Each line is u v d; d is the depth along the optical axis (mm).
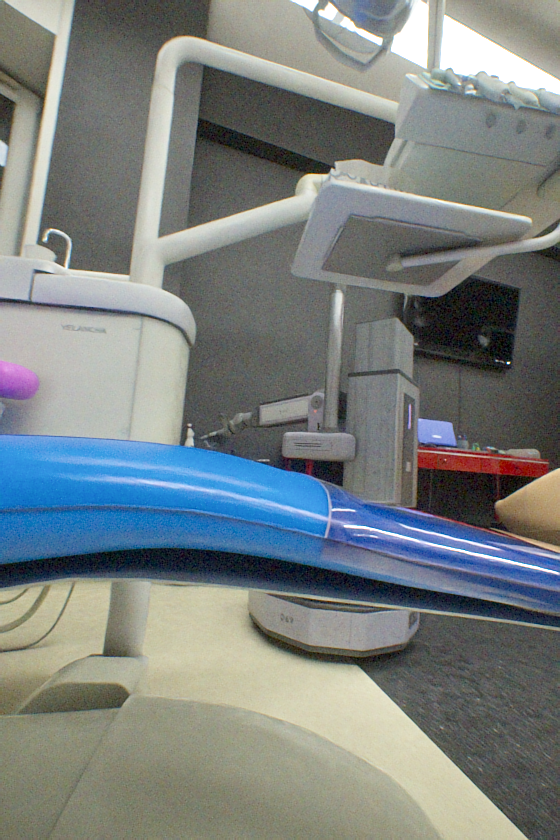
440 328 2767
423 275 956
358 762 575
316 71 2413
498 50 1839
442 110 712
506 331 2975
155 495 219
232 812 401
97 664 647
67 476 215
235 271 2367
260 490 242
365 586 296
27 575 255
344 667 1093
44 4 1712
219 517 223
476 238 797
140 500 217
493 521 2732
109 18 1829
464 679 1074
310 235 833
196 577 261
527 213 977
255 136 2352
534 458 2511
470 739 830
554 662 1213
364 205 726
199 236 1000
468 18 2078
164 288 1804
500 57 1858
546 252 3314
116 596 722
